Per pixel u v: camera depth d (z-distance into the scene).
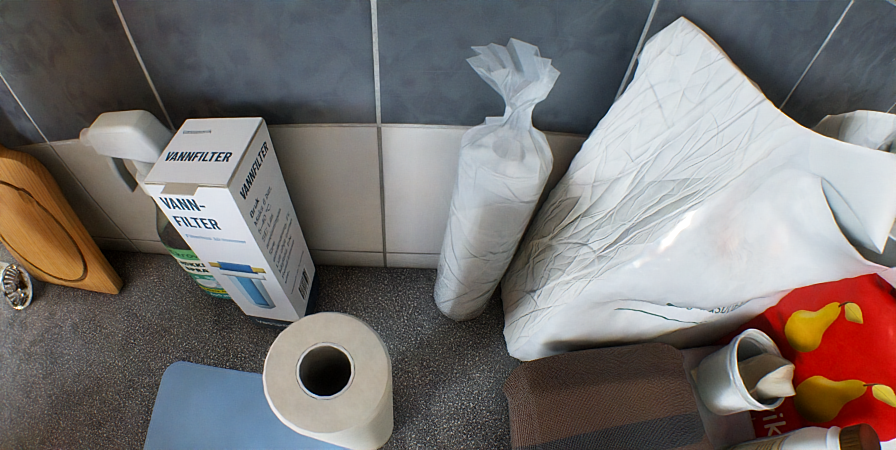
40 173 0.303
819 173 0.128
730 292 0.185
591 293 0.252
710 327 0.325
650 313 0.285
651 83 0.193
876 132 0.140
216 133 0.246
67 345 0.395
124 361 0.389
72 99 0.269
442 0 0.209
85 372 0.374
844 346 0.166
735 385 0.241
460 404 0.367
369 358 0.158
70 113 0.282
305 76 0.260
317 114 0.289
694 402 0.230
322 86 0.267
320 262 0.483
